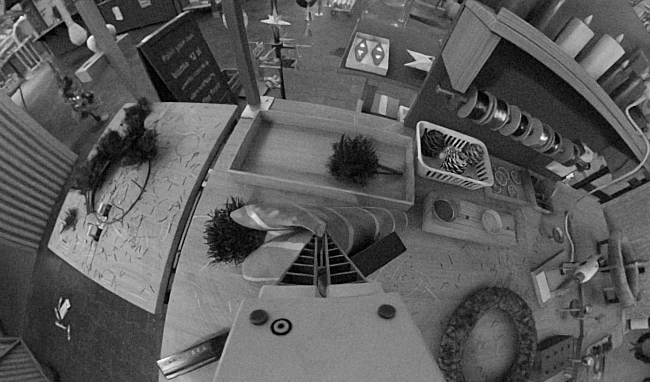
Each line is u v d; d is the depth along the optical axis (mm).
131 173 353
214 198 382
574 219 566
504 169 570
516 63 310
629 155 318
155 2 1619
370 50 713
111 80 1379
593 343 386
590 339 396
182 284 303
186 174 387
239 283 331
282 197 412
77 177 257
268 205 178
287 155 446
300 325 57
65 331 475
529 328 342
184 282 305
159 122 424
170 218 343
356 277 107
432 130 475
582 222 576
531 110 403
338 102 1664
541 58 186
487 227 421
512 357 352
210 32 1970
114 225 299
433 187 492
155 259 304
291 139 465
